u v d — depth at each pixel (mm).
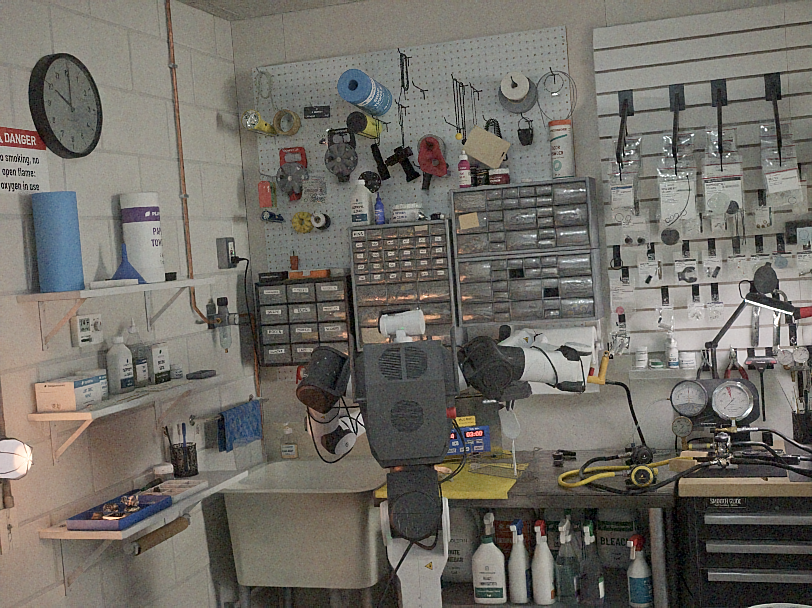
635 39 3646
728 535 3096
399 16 3915
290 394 4160
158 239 3284
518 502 3238
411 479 2649
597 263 3647
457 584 3555
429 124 3893
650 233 3677
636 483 3156
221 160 3986
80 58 3166
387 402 2635
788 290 3552
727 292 3613
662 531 3162
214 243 3896
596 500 3164
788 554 3048
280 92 4060
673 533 3645
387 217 3964
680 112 3617
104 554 3141
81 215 3129
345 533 3510
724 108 3573
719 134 3298
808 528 3026
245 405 3877
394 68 3915
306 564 3569
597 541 3625
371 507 3528
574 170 3740
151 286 3096
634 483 3159
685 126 3616
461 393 3739
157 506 2968
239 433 3803
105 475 3168
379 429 2640
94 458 3121
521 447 3891
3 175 2805
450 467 3656
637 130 3665
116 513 2867
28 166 2905
